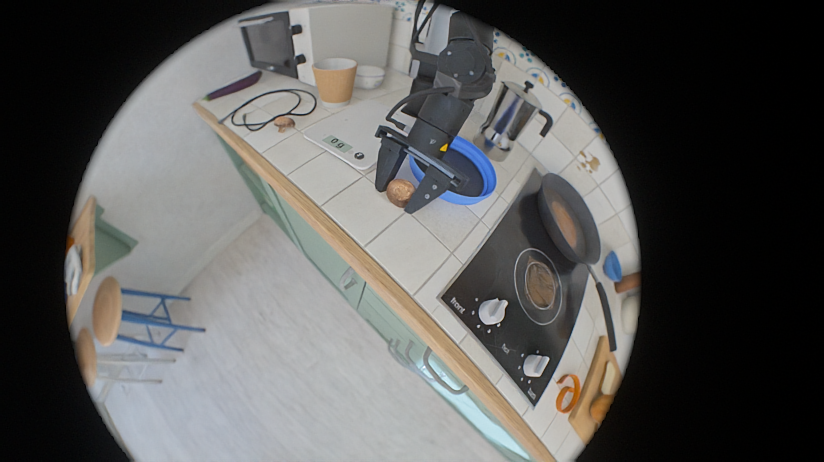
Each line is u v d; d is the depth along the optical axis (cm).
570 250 27.1
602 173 23.4
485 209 33.3
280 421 99.1
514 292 28.5
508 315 27.5
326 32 27.5
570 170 32.0
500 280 29.0
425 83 31.7
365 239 30.9
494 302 25.8
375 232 31.3
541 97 25.1
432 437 97.1
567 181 31.8
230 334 111.9
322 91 36.1
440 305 28.4
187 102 45.2
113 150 33.2
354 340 113.1
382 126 25.3
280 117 34.9
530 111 22.1
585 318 27.7
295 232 82.1
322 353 110.8
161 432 87.5
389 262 30.0
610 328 20.1
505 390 24.8
